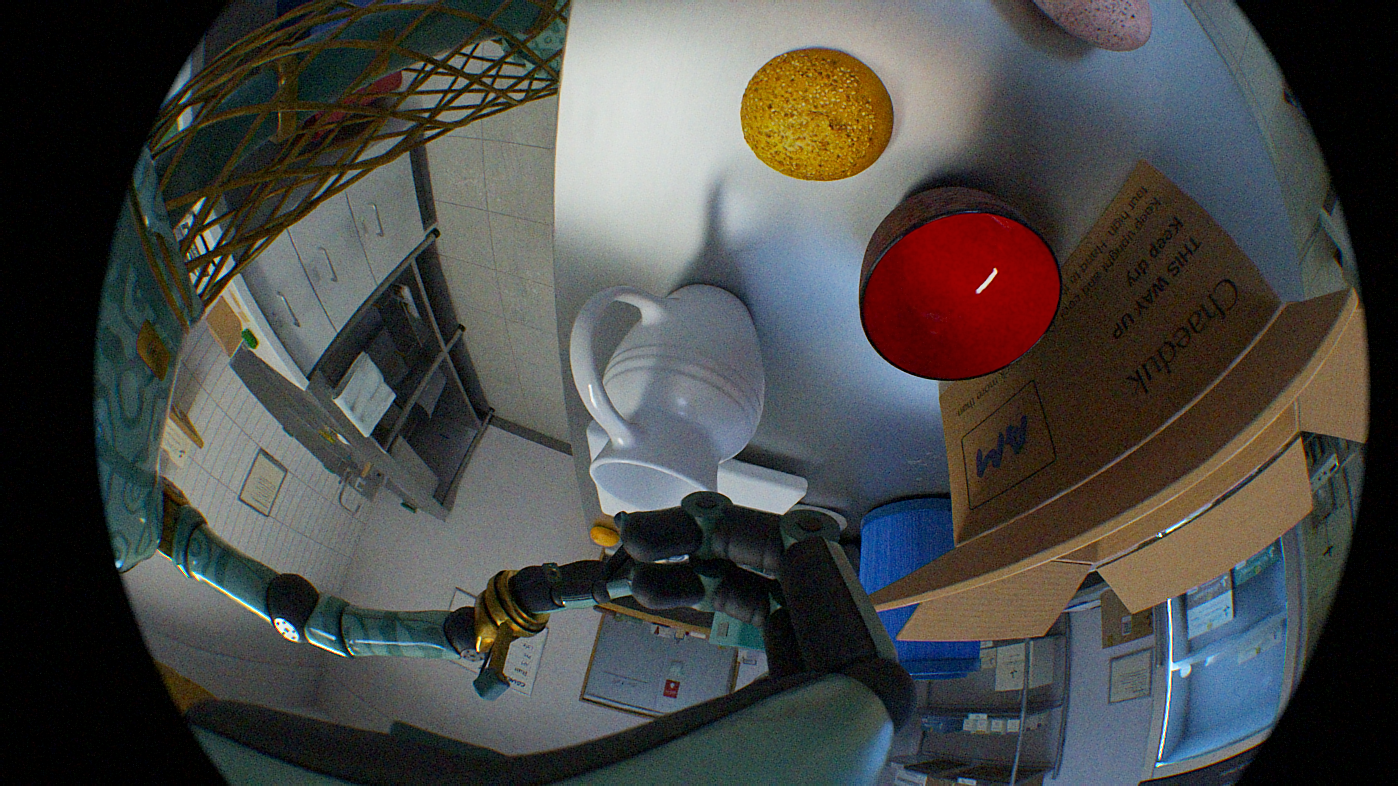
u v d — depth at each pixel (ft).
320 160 2.058
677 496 0.832
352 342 4.773
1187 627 1.916
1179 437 0.234
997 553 0.408
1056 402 0.606
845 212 0.702
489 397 7.678
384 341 5.702
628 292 0.653
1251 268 0.166
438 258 4.656
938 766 4.637
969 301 0.718
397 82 2.365
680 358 0.698
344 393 3.021
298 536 3.684
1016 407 0.723
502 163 3.416
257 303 1.588
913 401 1.093
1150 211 0.379
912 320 0.760
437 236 4.257
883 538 1.534
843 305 0.883
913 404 1.103
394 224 3.239
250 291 1.462
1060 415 0.588
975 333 0.711
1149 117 0.303
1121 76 0.281
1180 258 0.320
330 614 0.631
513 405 7.703
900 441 1.262
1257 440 0.331
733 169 0.676
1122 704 2.471
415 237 3.723
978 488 0.774
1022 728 3.210
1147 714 1.891
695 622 7.199
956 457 0.892
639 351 0.718
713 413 0.709
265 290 1.653
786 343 1.016
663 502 0.822
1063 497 0.497
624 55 0.511
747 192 0.710
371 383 3.502
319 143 2.222
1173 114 0.259
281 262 1.761
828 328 0.948
